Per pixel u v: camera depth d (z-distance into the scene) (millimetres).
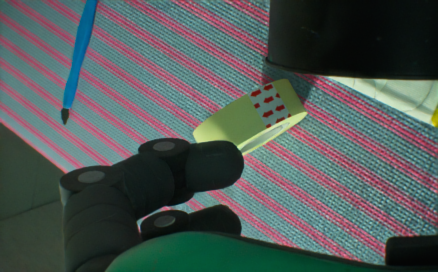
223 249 168
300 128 381
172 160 265
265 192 401
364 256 374
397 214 359
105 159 466
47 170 887
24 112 502
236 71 396
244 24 388
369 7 241
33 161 855
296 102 351
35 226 873
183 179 270
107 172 250
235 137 339
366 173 364
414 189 351
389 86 348
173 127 429
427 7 238
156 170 260
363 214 370
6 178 832
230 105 339
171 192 265
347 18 246
